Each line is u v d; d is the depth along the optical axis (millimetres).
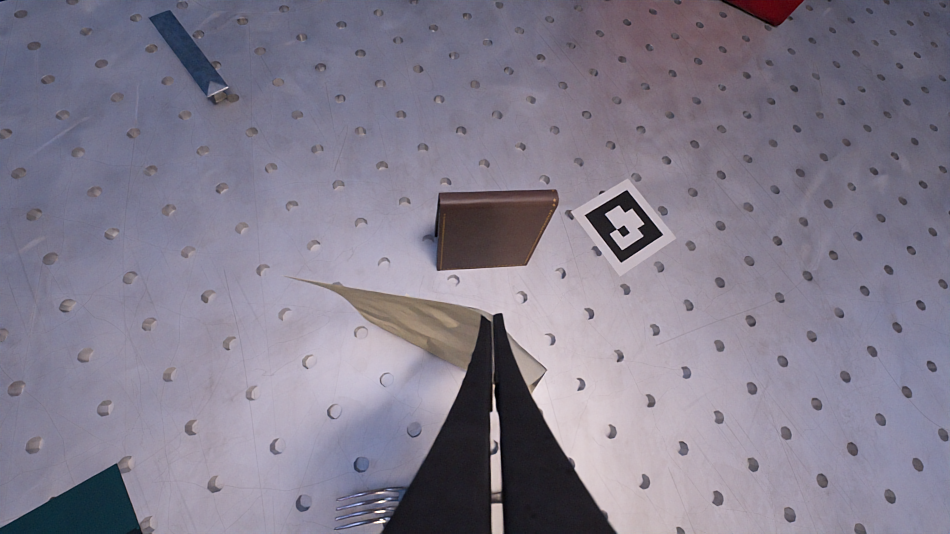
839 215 477
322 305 364
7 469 296
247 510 306
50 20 426
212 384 332
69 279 344
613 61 512
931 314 447
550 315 389
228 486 310
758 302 424
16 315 330
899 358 424
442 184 435
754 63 545
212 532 299
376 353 357
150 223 369
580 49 512
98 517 293
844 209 481
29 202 361
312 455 324
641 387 377
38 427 307
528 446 107
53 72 406
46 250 349
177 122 406
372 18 484
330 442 329
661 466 356
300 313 360
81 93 402
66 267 347
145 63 423
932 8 642
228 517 303
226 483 310
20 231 352
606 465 351
